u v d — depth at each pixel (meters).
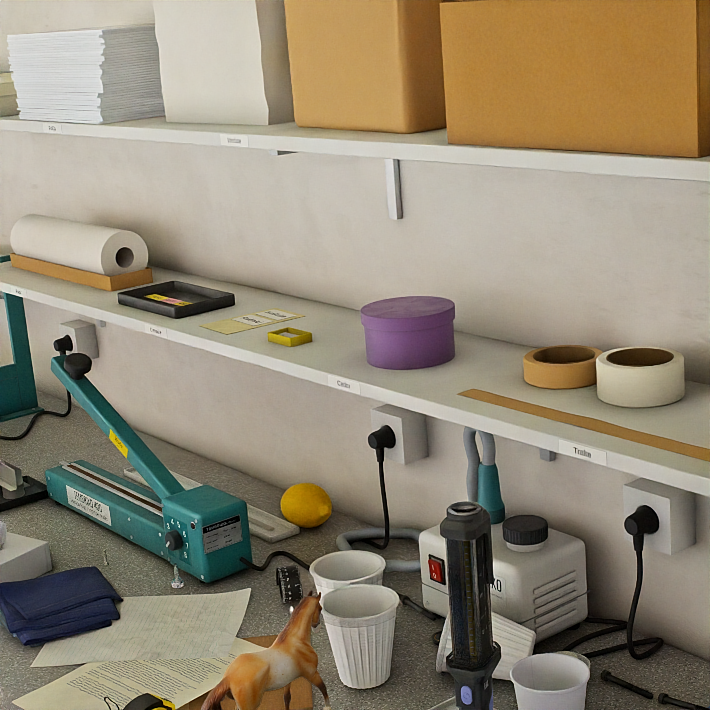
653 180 1.676
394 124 1.738
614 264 1.757
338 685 1.776
